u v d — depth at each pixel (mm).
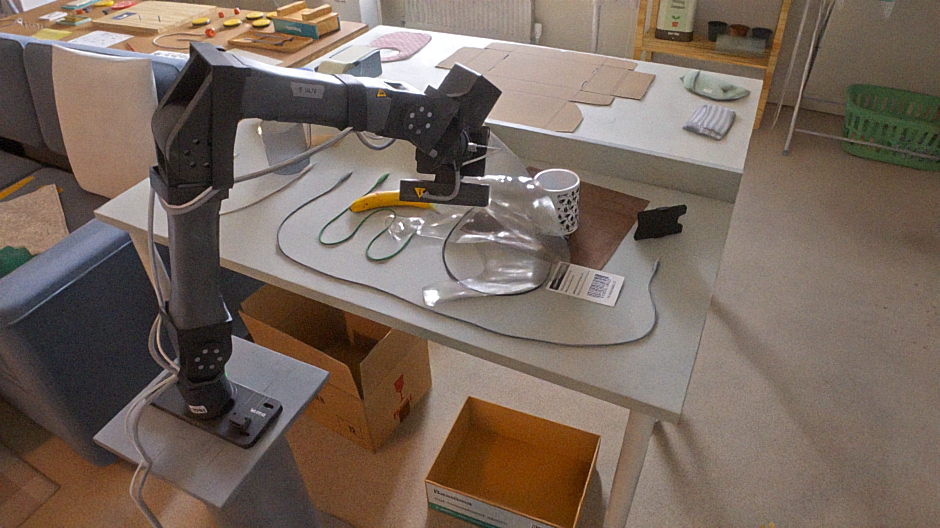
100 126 1582
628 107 1532
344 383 1436
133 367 1466
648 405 800
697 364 1807
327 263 1056
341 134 657
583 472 1528
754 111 1505
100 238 1348
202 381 714
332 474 1545
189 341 682
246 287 1780
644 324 917
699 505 1446
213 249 651
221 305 692
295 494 901
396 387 1582
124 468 1559
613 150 1226
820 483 1474
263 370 836
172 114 578
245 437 736
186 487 692
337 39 2023
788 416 1642
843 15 2889
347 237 1109
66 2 2679
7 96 1943
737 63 2898
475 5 3665
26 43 1869
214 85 545
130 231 1186
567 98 1576
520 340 898
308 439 1632
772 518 1408
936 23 2714
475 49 1891
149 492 1503
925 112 2801
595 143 1236
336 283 1012
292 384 815
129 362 1451
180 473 707
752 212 2438
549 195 1046
